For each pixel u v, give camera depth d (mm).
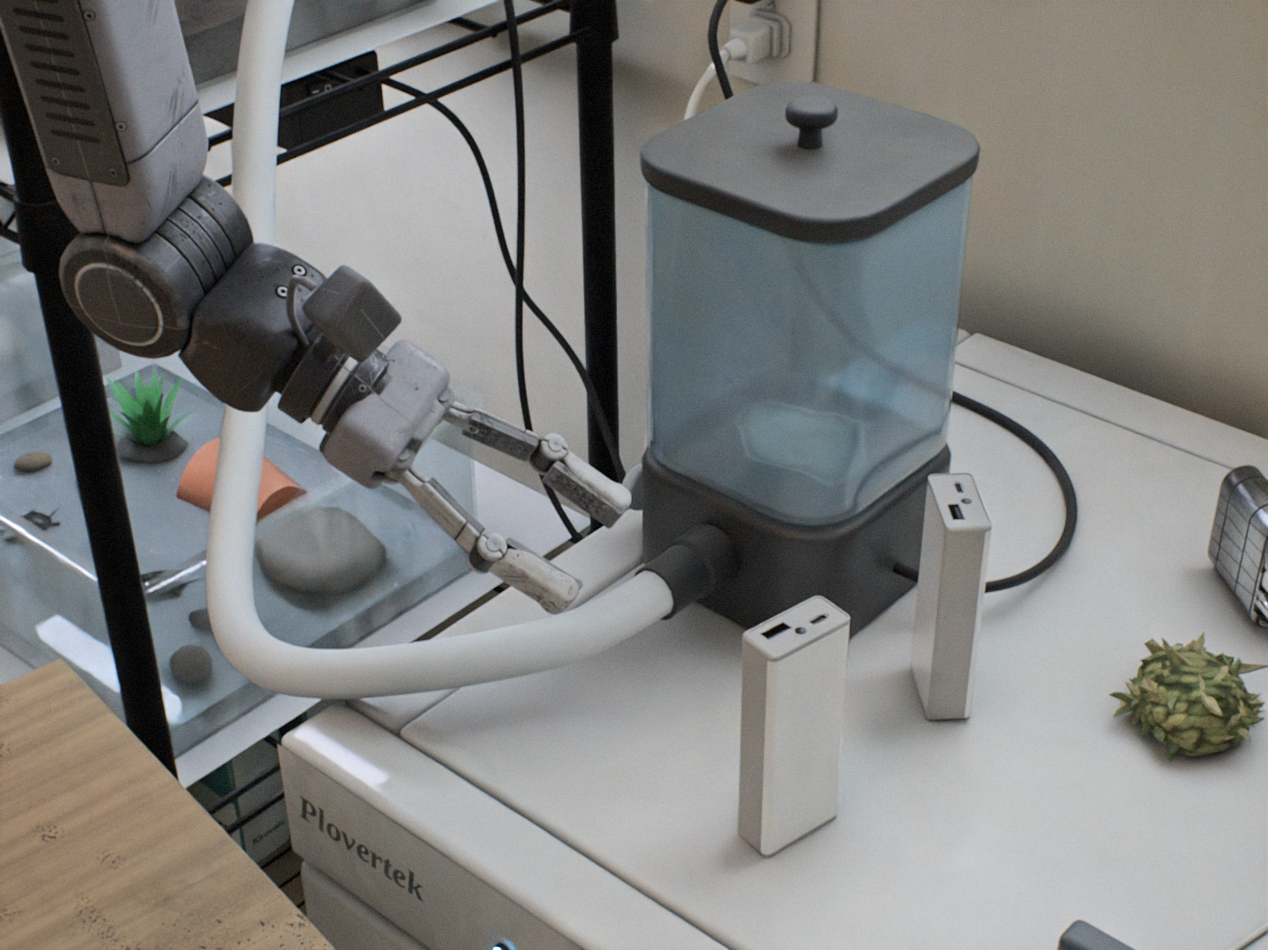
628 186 1416
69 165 725
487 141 1501
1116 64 1103
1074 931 722
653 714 912
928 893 814
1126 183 1131
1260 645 949
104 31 679
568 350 1390
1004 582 962
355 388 769
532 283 1538
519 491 1593
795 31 1243
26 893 787
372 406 769
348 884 917
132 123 705
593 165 1353
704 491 944
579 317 1517
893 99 1219
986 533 846
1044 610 975
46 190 1012
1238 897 811
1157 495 1059
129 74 695
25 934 768
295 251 1746
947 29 1170
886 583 962
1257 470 969
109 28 680
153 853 804
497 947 839
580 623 890
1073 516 1032
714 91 1319
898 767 879
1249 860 828
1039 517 1043
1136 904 808
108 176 720
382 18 1230
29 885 790
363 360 707
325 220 1694
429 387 783
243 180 1066
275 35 1064
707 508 942
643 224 1422
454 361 1654
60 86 699
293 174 1697
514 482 1604
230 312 753
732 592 957
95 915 776
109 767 849
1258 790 864
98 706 883
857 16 1211
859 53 1222
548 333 1551
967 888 816
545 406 1594
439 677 888
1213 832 842
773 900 812
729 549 937
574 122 1426
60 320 1053
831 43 1234
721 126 904
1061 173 1158
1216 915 802
